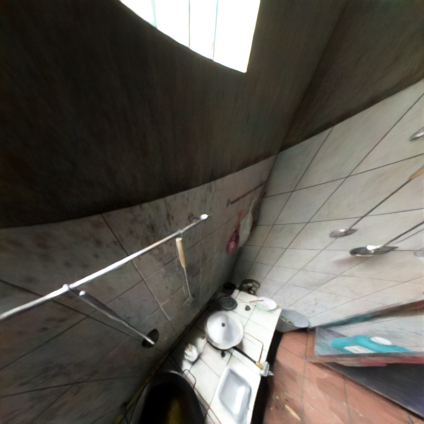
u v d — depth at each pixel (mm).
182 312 765
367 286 874
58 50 155
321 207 762
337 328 1160
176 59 227
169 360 819
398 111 578
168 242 371
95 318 300
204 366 753
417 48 538
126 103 195
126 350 467
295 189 776
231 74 312
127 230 259
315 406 962
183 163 296
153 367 813
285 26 385
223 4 330
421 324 883
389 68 561
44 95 154
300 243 907
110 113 187
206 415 610
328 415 935
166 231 345
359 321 1031
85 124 174
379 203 629
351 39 572
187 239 441
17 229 167
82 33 162
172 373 612
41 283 202
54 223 183
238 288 1413
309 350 1194
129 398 724
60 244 196
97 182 197
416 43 537
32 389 278
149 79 208
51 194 172
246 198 703
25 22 144
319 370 1091
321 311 1136
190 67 244
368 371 978
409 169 616
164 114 234
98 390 452
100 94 177
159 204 291
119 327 379
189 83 250
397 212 675
